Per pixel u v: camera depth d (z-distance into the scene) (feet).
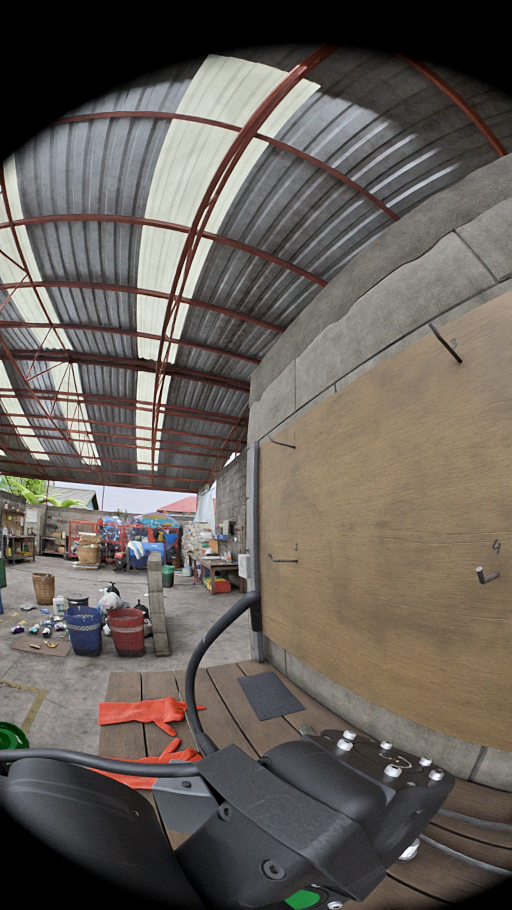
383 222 4.239
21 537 12.945
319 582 1.759
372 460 1.446
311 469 1.970
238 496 18.608
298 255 6.071
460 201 0.750
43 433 15.577
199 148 1.665
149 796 0.420
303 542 1.978
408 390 1.244
